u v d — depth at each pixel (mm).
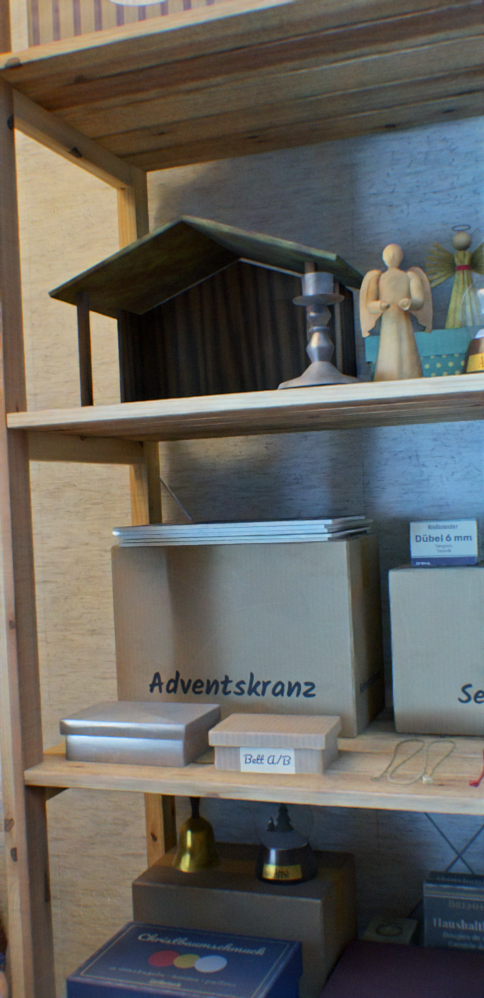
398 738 1176
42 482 1579
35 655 1134
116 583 1289
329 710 1194
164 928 1246
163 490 1505
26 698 1114
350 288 1394
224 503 1471
